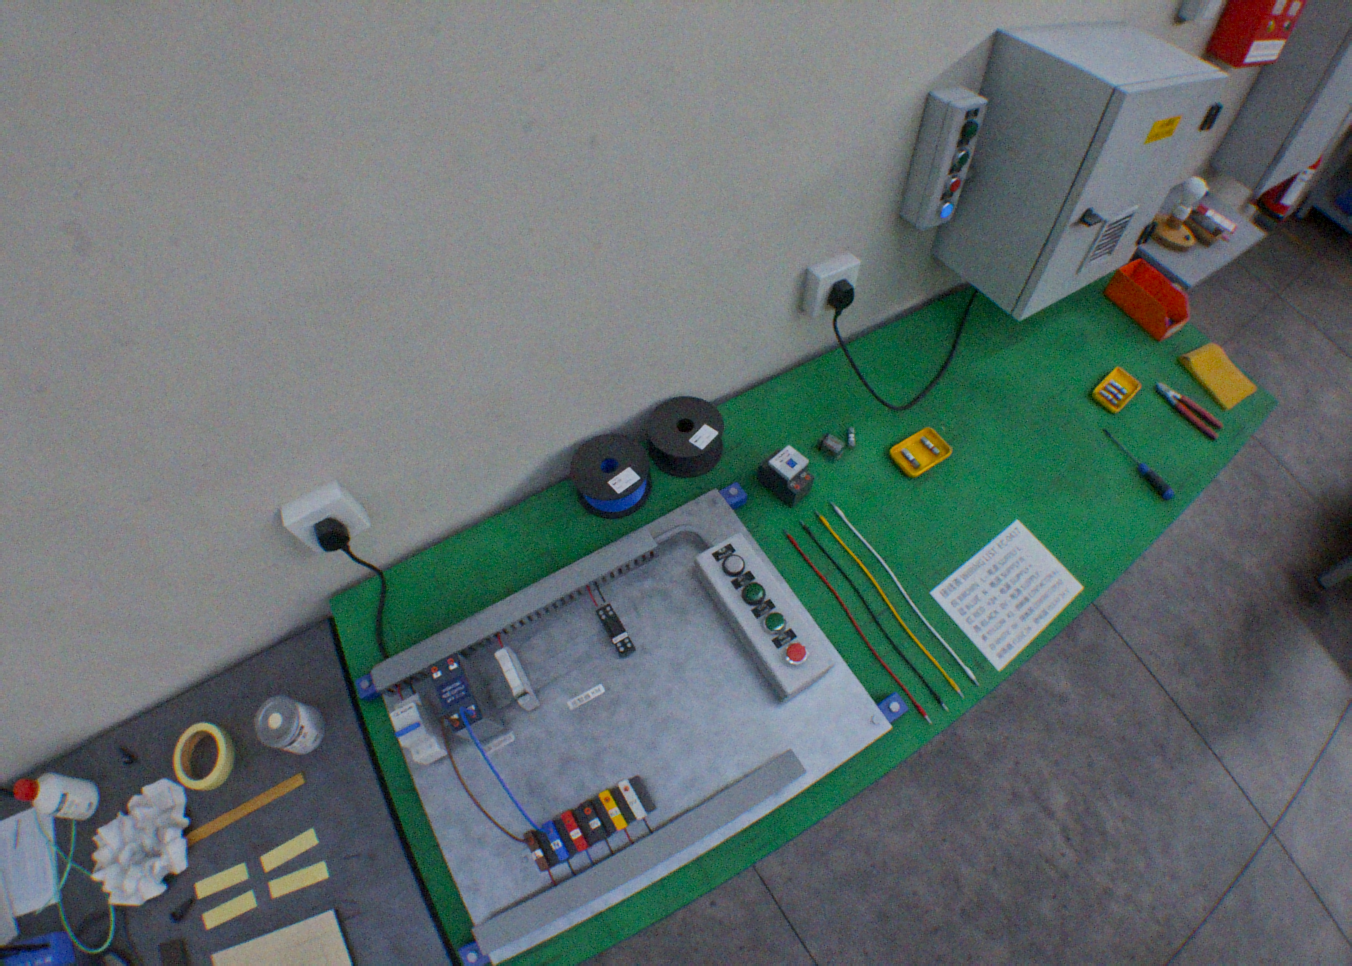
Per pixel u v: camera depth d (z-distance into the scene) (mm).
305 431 637
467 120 482
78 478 495
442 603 843
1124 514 869
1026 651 763
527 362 751
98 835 670
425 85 439
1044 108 692
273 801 728
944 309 1136
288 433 625
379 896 664
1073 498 890
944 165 776
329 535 703
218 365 517
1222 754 1342
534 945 578
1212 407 983
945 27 646
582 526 904
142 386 480
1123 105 595
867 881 1288
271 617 838
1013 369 1044
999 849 1296
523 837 613
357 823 717
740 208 735
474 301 639
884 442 965
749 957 1208
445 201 532
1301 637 1493
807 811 674
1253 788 1273
